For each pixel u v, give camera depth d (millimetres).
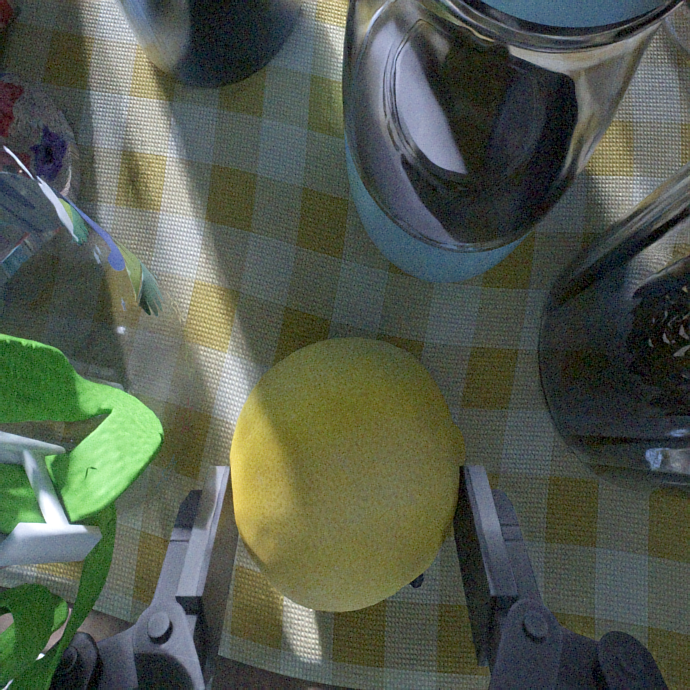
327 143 192
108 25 199
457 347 183
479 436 179
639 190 188
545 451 178
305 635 172
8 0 193
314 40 197
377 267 187
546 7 71
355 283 186
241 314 185
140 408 96
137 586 175
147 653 106
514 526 136
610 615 171
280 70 196
